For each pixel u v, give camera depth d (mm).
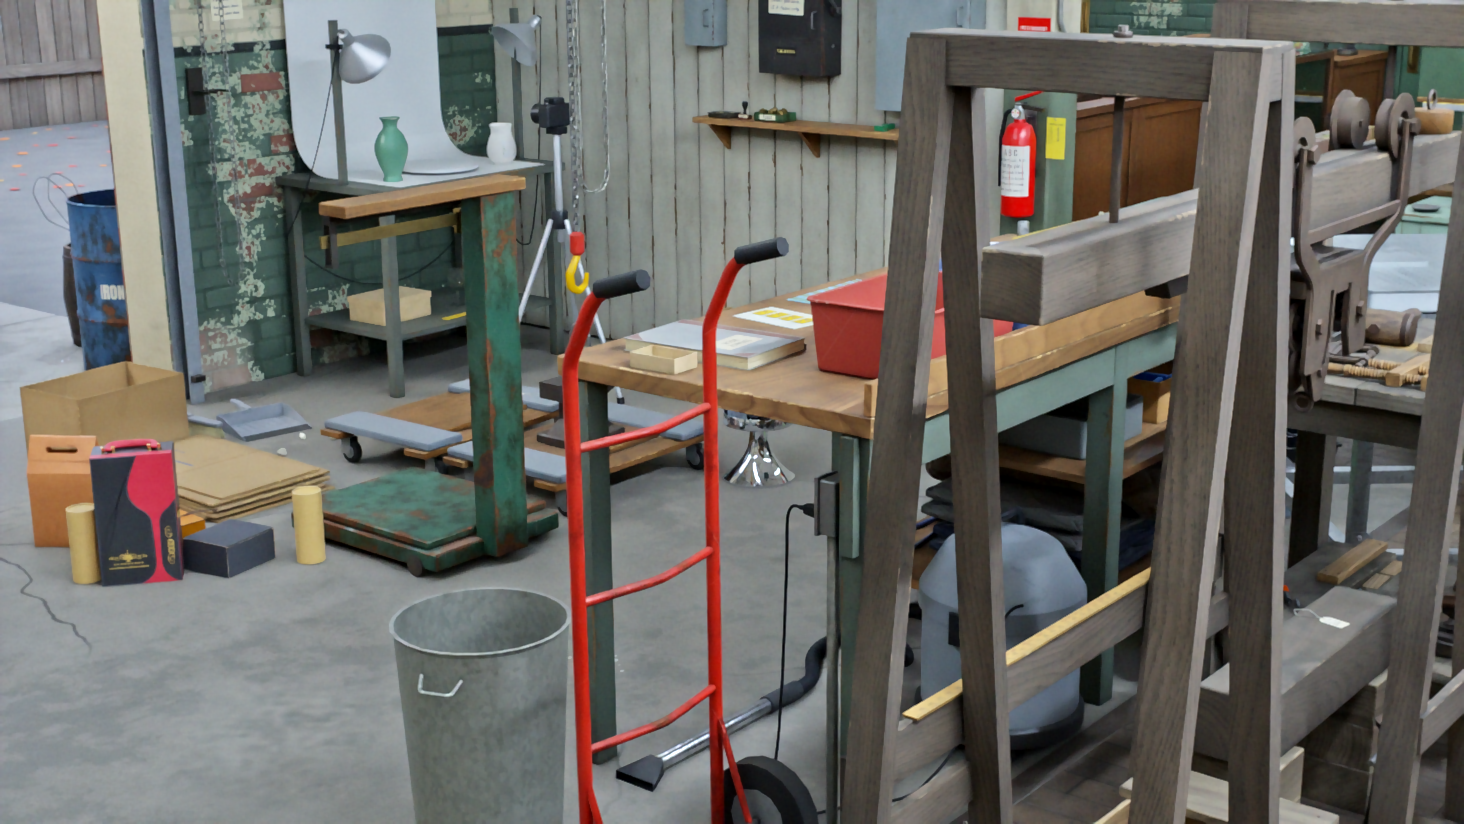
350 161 6955
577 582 2985
